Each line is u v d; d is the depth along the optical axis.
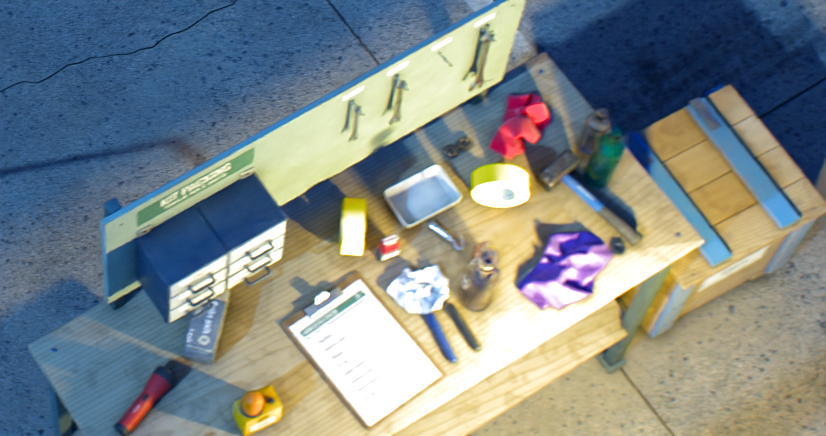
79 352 4.656
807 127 5.844
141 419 4.573
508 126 4.906
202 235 4.395
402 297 4.711
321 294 4.701
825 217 5.697
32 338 5.532
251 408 4.440
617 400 5.427
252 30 6.026
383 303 4.707
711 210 5.251
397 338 4.662
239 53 5.986
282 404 4.588
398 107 4.572
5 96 5.918
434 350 4.651
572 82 5.926
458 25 4.488
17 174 5.788
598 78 5.933
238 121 5.869
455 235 4.799
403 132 4.803
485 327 4.679
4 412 5.424
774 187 5.266
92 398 4.599
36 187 5.766
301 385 4.611
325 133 4.533
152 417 4.575
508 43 4.729
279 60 5.973
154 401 4.569
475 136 4.934
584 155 4.905
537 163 4.895
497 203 4.819
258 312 4.703
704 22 6.027
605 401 5.426
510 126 4.899
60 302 5.585
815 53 5.970
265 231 4.406
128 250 4.426
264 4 6.072
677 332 5.525
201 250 4.377
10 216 5.720
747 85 5.916
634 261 4.761
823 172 5.770
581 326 5.279
